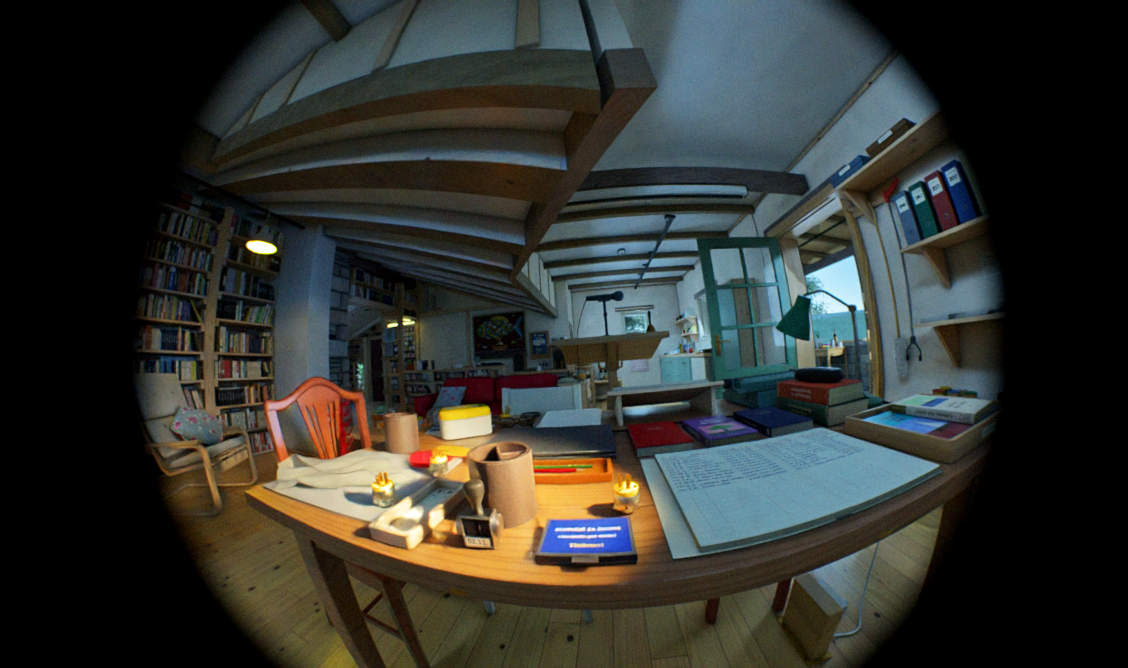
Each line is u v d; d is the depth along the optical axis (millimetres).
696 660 467
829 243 3357
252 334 2234
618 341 1179
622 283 5697
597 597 203
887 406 395
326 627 486
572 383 3006
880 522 167
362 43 563
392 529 255
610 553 234
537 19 444
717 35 836
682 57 1011
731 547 218
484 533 266
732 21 737
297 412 2288
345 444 1646
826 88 948
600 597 203
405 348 6684
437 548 257
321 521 264
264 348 2247
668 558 228
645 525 296
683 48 953
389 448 591
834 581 553
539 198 927
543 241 3529
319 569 310
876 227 1075
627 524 284
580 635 634
